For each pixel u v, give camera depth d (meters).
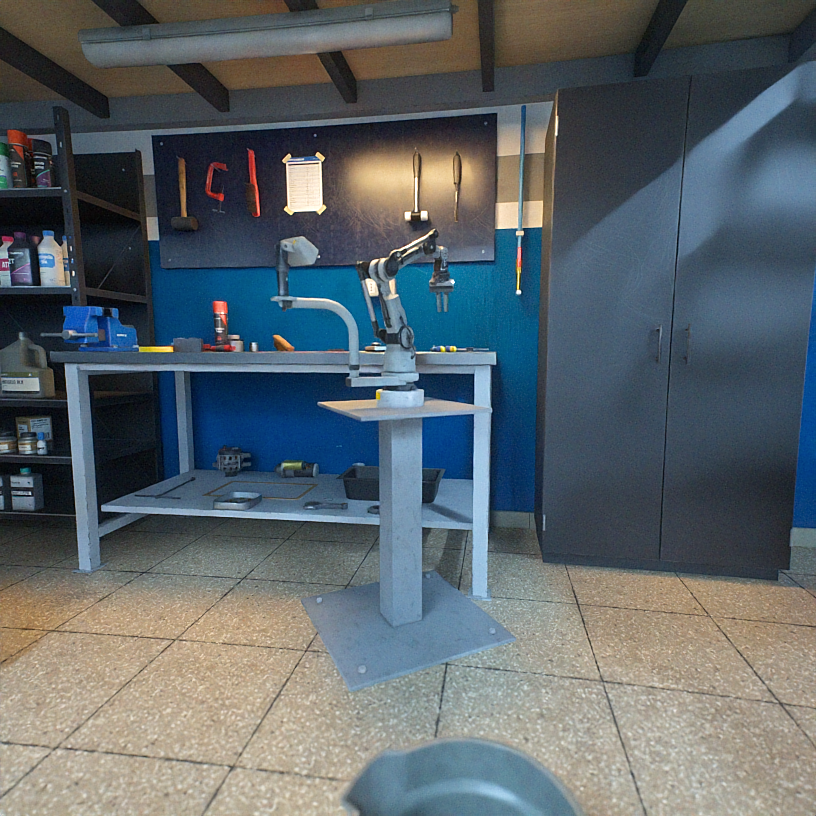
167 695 1.290
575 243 1.857
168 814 0.972
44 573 1.996
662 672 1.377
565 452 1.944
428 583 1.845
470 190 2.308
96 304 2.668
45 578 1.952
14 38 2.030
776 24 1.958
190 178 2.513
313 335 2.520
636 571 1.986
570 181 1.837
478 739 0.791
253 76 2.263
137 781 1.045
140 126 2.497
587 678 1.347
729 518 1.878
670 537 1.918
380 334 1.512
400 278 2.420
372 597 1.743
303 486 2.296
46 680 1.361
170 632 1.569
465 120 2.279
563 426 1.935
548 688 1.306
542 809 0.741
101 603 1.754
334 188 2.405
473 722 1.189
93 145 2.594
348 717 1.205
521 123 2.228
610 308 1.862
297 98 2.337
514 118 2.264
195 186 2.513
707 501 1.883
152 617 1.657
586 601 1.748
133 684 1.334
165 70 2.232
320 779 1.039
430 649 1.445
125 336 1.953
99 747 1.133
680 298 1.822
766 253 1.765
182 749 1.121
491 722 1.189
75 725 1.200
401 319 1.484
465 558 2.097
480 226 2.318
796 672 1.393
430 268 2.393
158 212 2.558
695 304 1.816
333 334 2.503
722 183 1.763
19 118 2.564
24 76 2.320
